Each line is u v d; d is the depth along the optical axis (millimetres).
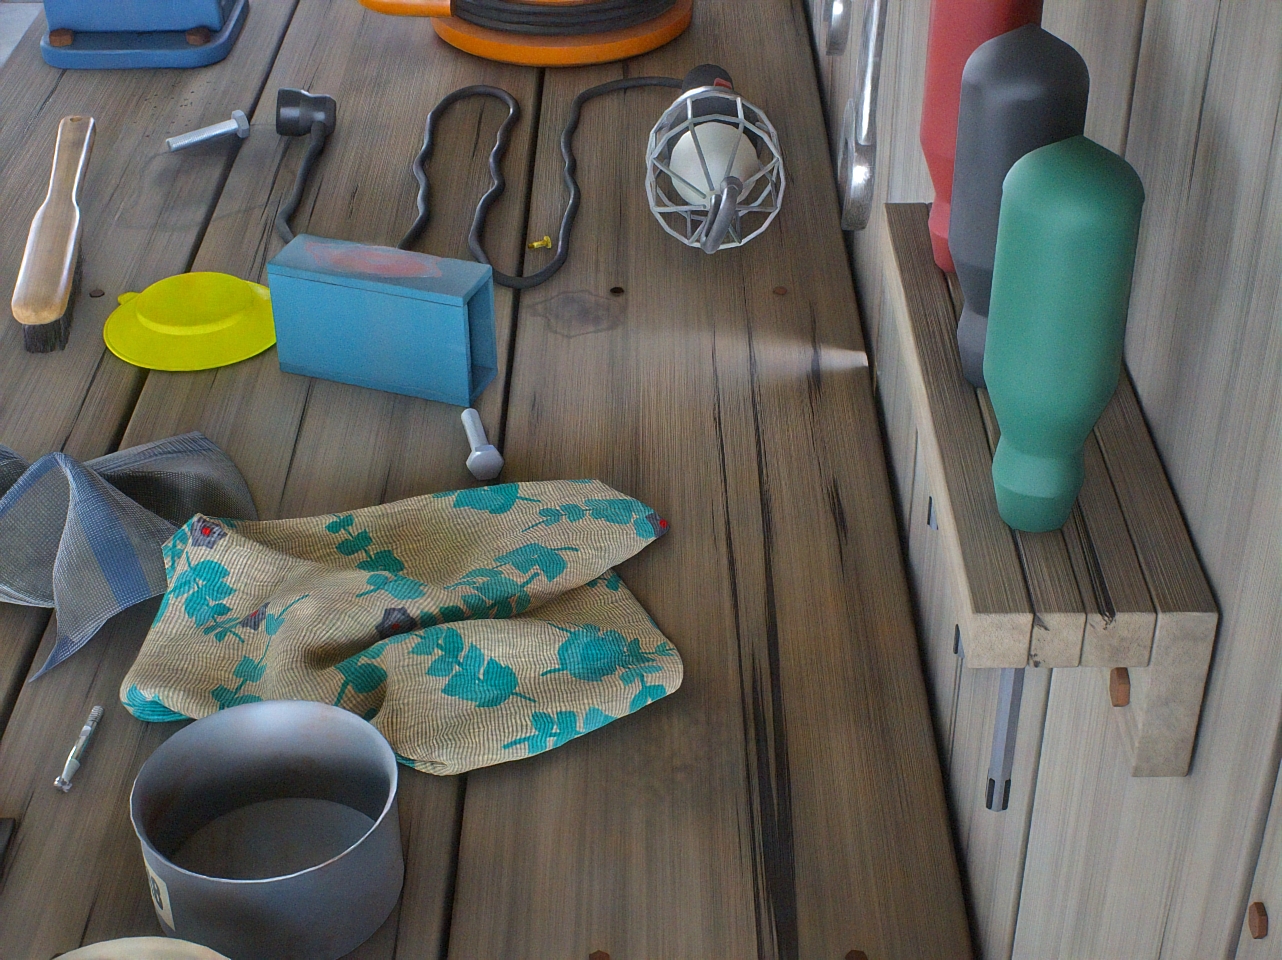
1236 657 439
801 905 795
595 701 872
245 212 1311
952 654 859
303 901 744
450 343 1086
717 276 1235
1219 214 451
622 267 1245
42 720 890
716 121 1297
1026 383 444
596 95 1462
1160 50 502
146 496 988
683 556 991
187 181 1349
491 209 1312
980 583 457
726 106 1292
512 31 1500
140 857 819
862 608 955
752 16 1599
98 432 1087
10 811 842
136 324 1161
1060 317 432
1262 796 424
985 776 773
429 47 1547
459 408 1107
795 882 806
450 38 1530
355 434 1085
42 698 903
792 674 915
